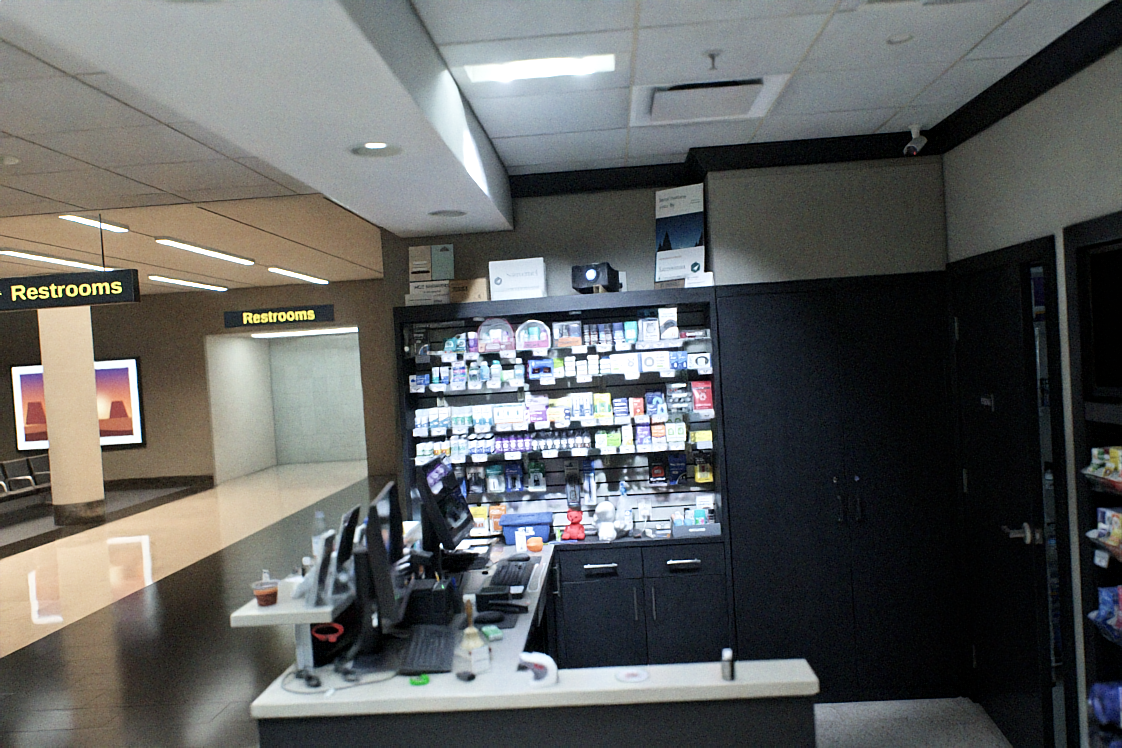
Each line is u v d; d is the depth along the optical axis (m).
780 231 4.539
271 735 2.641
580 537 4.705
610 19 2.695
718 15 2.718
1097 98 3.076
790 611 4.595
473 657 2.769
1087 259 3.217
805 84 3.501
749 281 4.554
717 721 2.572
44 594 8.217
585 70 3.175
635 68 3.179
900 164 4.505
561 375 4.759
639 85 3.376
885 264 4.517
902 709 4.469
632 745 2.587
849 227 4.521
